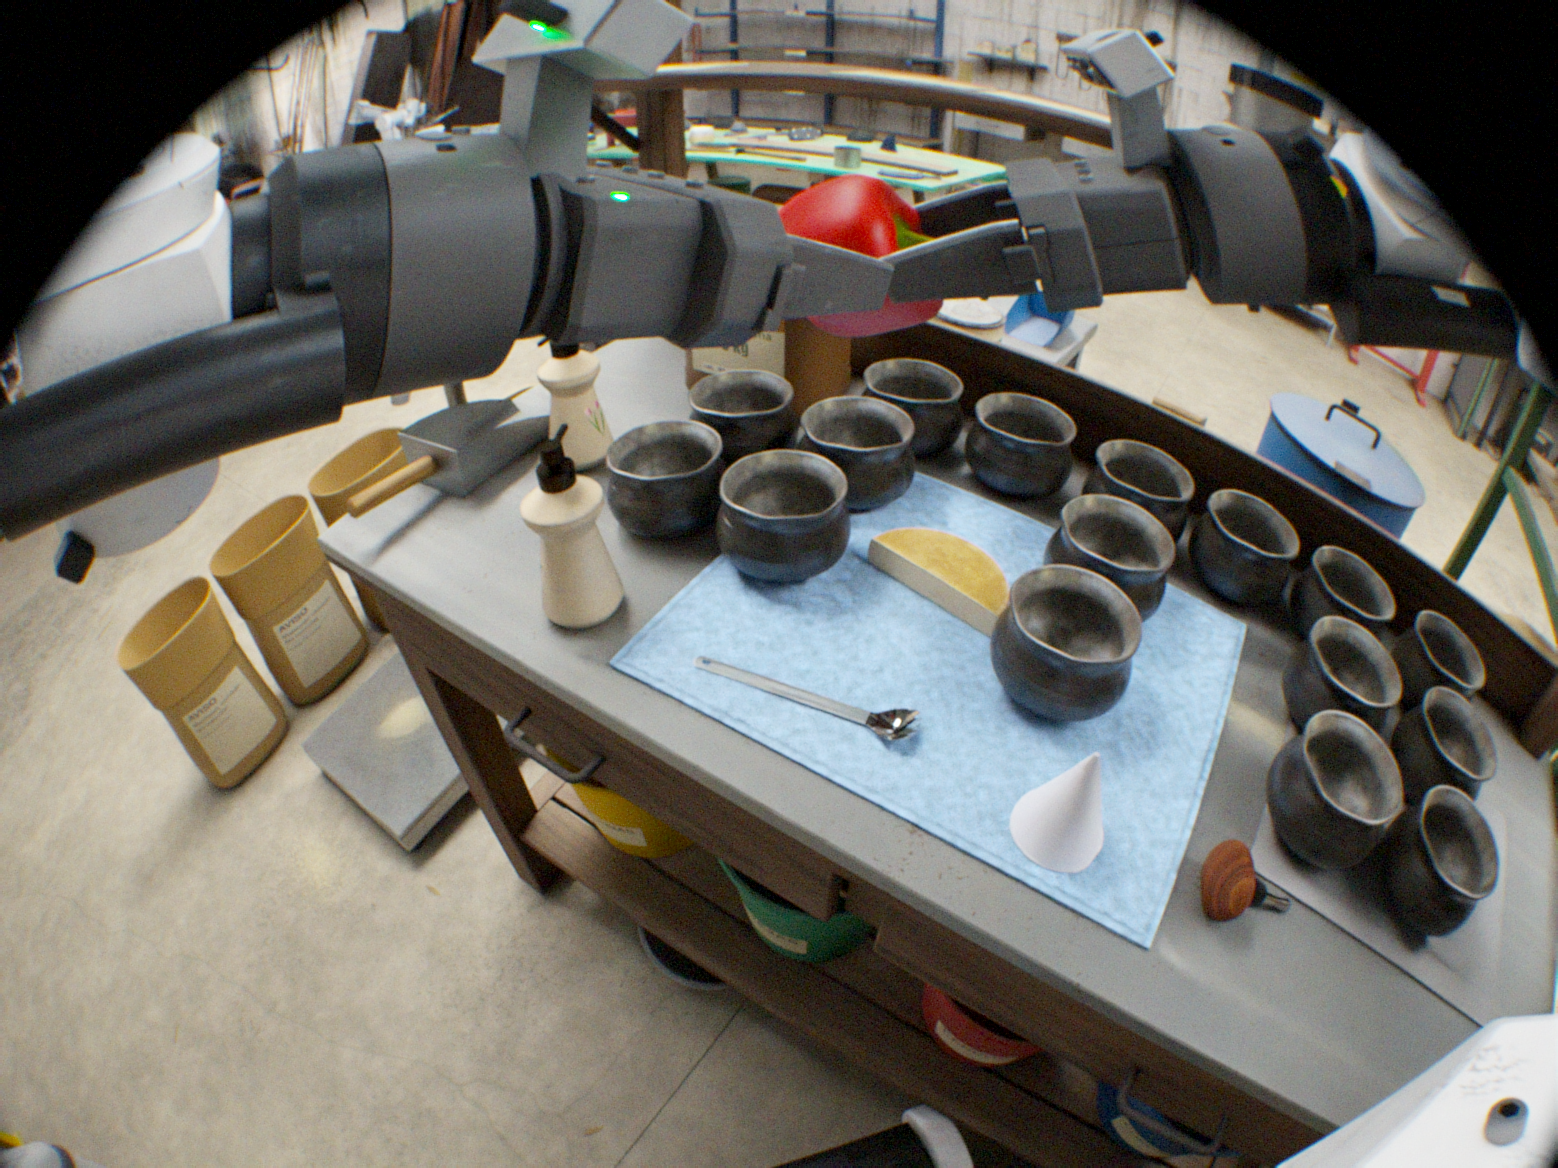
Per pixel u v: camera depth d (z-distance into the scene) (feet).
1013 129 11.738
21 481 0.317
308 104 21.673
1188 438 2.422
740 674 2.101
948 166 7.505
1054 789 1.711
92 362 0.369
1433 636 2.060
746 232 0.645
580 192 0.585
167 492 0.544
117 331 0.366
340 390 0.483
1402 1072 1.418
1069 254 0.760
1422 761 1.735
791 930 3.402
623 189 0.637
